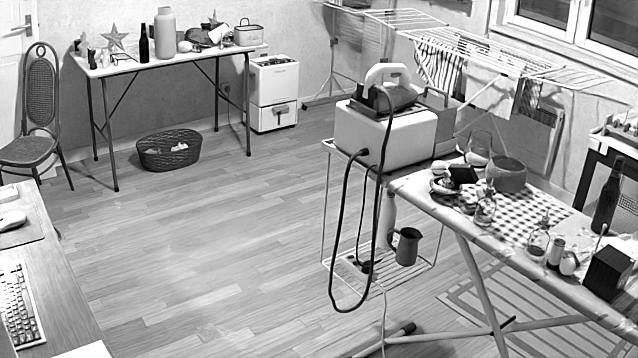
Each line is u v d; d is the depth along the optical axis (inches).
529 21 129.76
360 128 65.92
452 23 148.83
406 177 63.45
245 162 142.19
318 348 85.90
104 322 86.60
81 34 124.51
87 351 43.79
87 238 107.61
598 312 42.91
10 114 115.19
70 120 132.22
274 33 160.16
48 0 115.17
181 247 107.81
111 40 118.38
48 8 116.06
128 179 130.70
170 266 102.11
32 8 107.91
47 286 50.82
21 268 51.97
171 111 150.29
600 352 84.23
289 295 97.29
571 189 129.60
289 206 124.32
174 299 93.86
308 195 129.14
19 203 64.09
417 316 93.73
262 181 133.80
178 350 82.99
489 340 88.33
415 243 78.74
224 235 112.63
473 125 147.99
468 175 57.22
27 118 118.55
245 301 95.03
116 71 110.74
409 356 84.95
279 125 159.10
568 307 95.63
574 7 117.49
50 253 55.71
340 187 133.38
